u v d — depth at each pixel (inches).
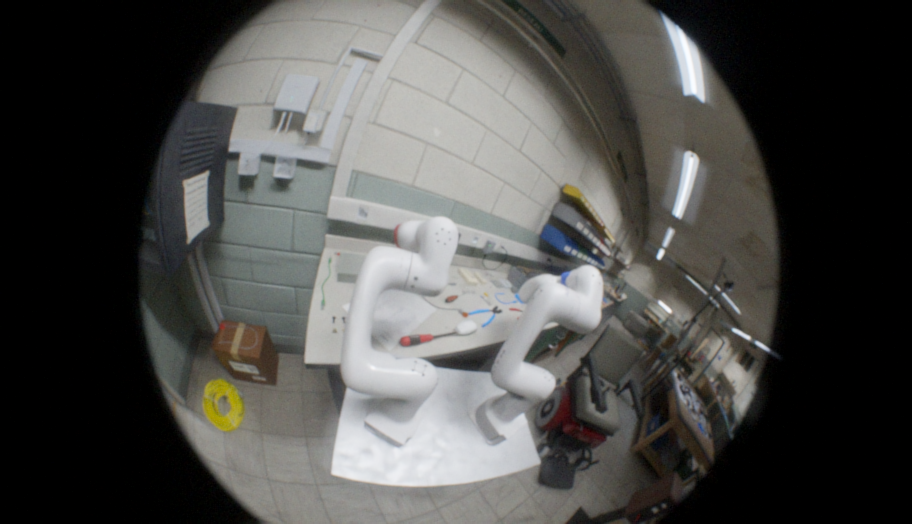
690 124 15.96
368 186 27.98
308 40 7.80
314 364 12.88
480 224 43.62
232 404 12.92
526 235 53.59
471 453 14.27
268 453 11.76
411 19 11.99
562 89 30.52
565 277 17.26
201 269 13.39
